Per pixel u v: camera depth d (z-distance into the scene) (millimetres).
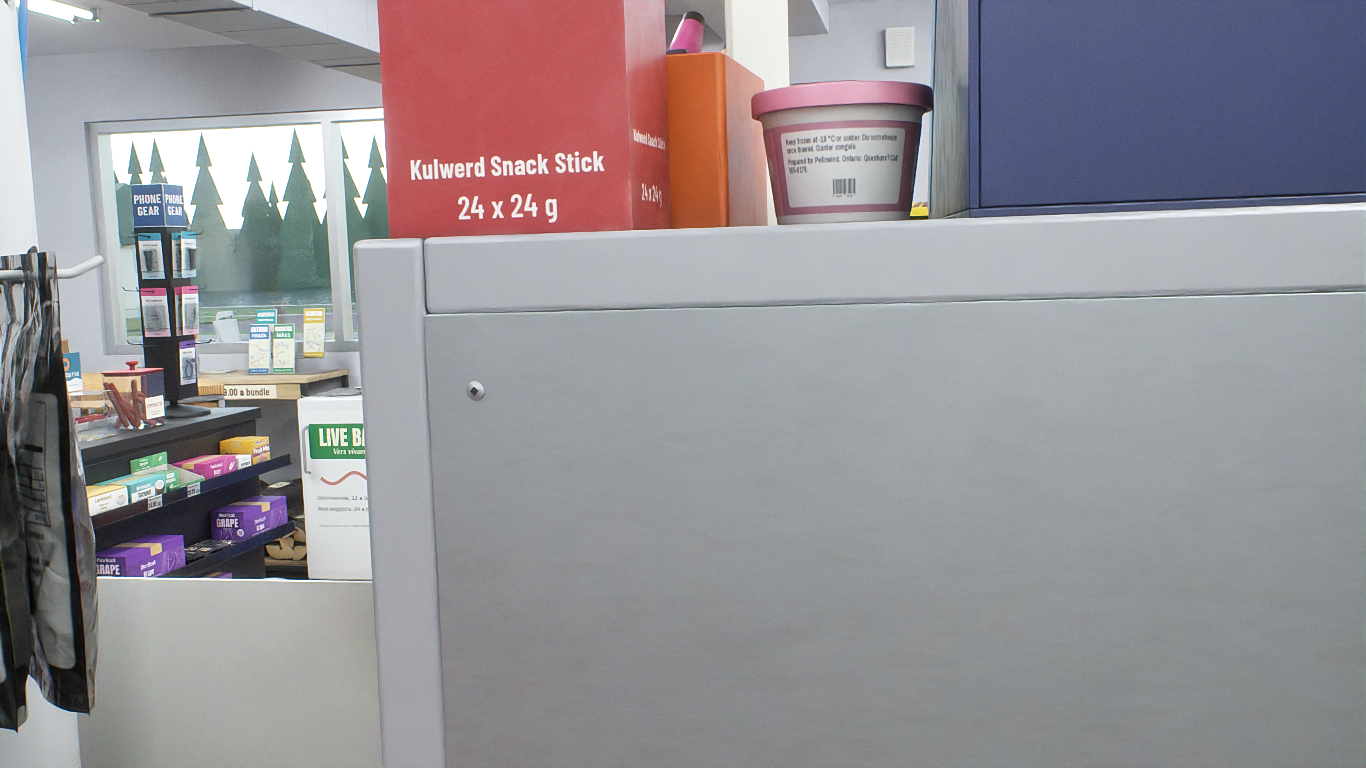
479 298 491
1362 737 445
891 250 459
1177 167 462
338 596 851
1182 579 451
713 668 488
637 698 495
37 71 6171
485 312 494
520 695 505
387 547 510
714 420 477
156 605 878
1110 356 447
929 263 457
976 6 464
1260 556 445
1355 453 436
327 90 5900
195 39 5813
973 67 467
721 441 478
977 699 470
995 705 469
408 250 495
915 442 464
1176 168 462
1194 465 446
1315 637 445
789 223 528
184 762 885
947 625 469
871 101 500
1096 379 449
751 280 470
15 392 604
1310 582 443
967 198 477
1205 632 452
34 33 5585
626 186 479
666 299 477
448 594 506
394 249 496
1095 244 445
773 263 468
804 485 473
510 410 492
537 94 483
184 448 3772
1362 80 451
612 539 490
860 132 506
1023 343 453
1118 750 462
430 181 497
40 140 6209
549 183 486
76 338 6290
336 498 5482
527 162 487
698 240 472
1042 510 458
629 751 498
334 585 851
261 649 866
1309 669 446
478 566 502
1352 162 455
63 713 820
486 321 490
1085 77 463
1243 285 438
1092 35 461
